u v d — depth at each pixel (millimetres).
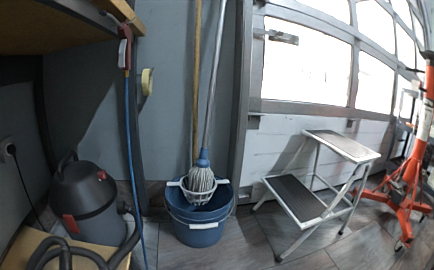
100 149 782
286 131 844
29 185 508
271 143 853
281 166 911
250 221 857
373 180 1116
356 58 766
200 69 738
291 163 845
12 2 84
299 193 710
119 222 625
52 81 621
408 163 578
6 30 148
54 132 705
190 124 814
